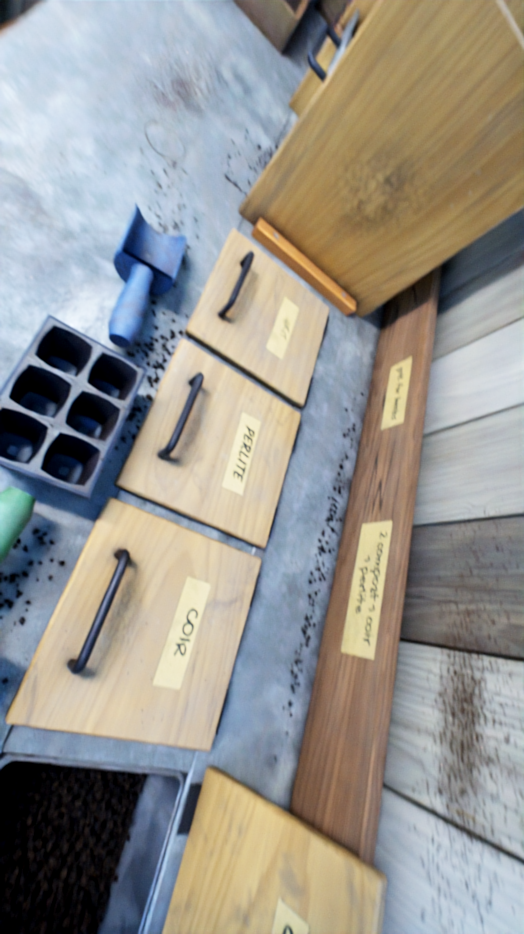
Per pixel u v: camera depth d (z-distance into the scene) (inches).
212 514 17.18
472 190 18.74
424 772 14.77
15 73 17.01
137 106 20.31
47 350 14.65
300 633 18.99
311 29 31.74
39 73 17.64
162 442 16.61
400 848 14.30
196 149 21.96
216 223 21.61
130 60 20.70
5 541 11.67
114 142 19.06
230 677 16.60
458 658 15.59
